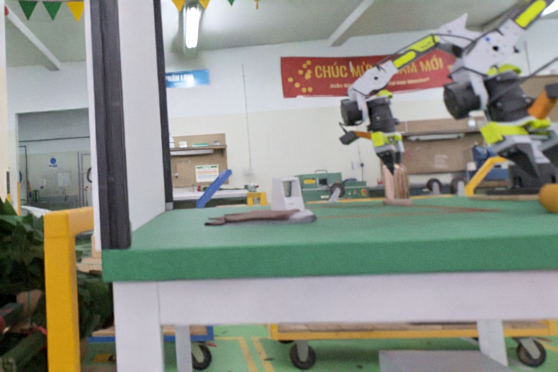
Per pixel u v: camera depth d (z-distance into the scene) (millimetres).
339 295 495
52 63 7017
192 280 518
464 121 6584
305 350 2368
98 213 530
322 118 6850
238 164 6938
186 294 517
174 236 652
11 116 7444
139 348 519
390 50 6821
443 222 649
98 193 533
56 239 556
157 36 1795
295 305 500
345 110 1268
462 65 950
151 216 1162
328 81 6860
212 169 6951
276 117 6933
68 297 548
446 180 6564
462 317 477
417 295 484
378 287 490
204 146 6823
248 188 6512
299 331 2342
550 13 6351
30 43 6078
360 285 493
